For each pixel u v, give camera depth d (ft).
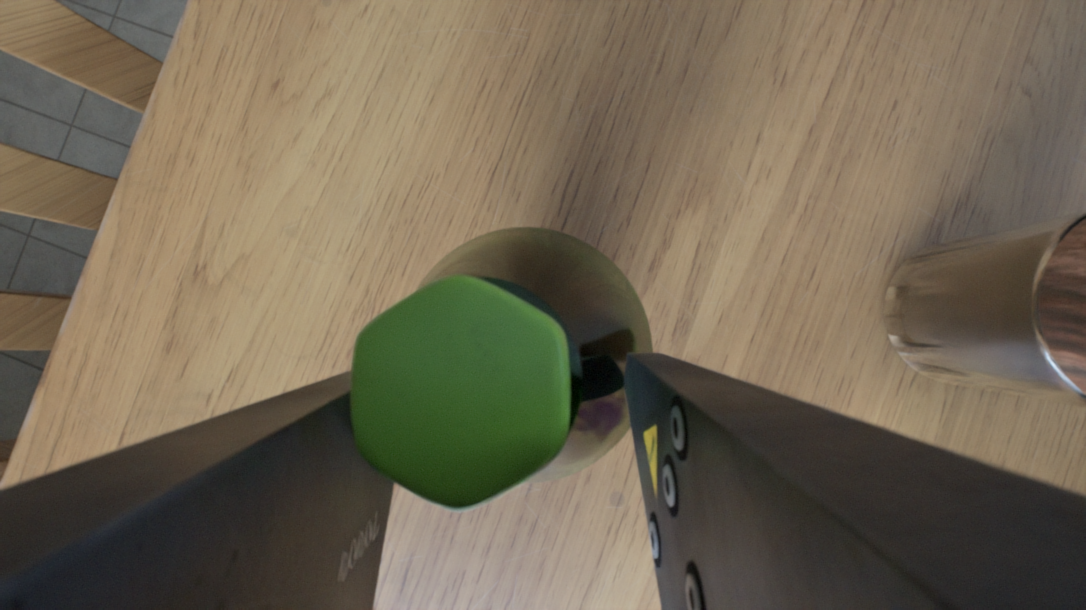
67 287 3.629
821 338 0.939
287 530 0.206
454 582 0.959
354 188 1.000
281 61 1.018
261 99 1.017
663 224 0.964
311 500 0.228
